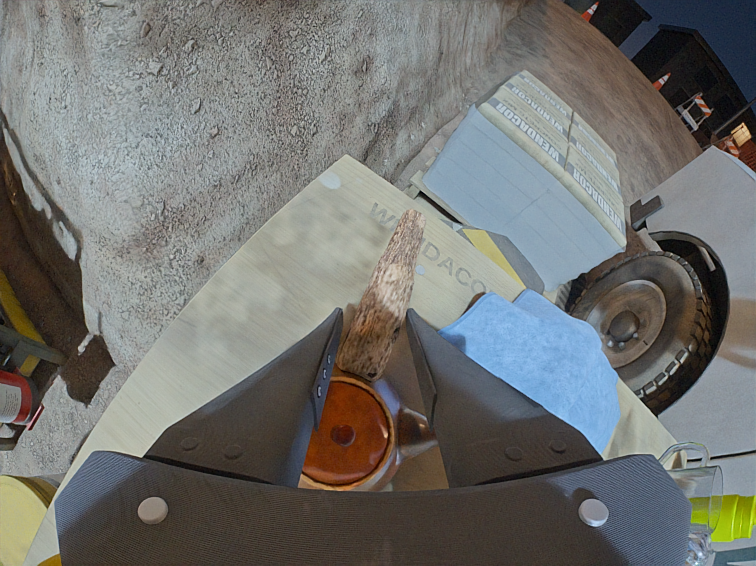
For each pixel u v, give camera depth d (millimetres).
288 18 554
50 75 332
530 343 221
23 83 373
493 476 55
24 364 490
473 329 251
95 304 639
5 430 451
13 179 597
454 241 298
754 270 495
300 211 250
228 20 425
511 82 1162
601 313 1248
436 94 1607
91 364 698
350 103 926
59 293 712
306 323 217
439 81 1553
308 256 237
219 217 686
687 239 891
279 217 241
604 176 1133
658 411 786
